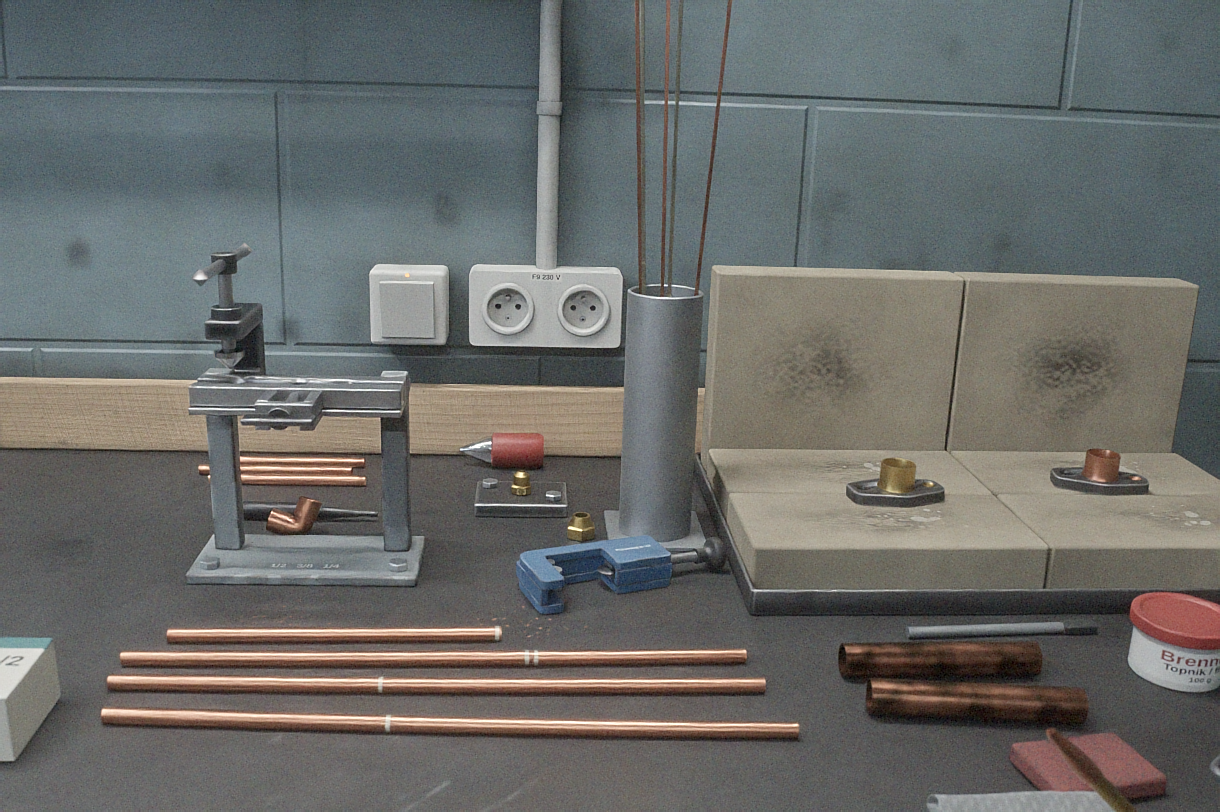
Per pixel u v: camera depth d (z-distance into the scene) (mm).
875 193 1115
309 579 840
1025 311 1036
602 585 860
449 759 635
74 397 1098
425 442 1131
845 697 713
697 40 1066
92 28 1031
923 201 1120
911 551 838
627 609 823
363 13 1042
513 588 850
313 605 812
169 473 1061
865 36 1073
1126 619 828
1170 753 658
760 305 1020
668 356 891
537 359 1142
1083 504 933
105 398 1100
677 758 644
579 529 937
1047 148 1112
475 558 900
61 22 1028
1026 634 802
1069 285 1032
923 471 1001
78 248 1086
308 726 654
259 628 755
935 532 865
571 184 1097
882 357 1040
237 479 868
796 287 1018
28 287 1093
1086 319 1041
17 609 786
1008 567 847
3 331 1104
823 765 641
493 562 894
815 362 1038
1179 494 967
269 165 1075
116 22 1031
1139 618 738
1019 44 1083
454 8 1046
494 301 1103
